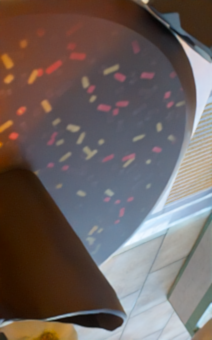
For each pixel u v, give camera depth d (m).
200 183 2.620
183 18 0.094
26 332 0.329
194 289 3.382
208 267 3.163
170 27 0.109
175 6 0.096
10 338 0.328
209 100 2.089
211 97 2.086
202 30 0.092
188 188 2.598
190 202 2.745
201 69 0.387
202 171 2.532
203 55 0.108
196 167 2.470
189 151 2.324
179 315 3.665
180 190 2.572
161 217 2.712
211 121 2.222
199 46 0.097
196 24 0.093
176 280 3.543
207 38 0.091
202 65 0.384
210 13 0.092
